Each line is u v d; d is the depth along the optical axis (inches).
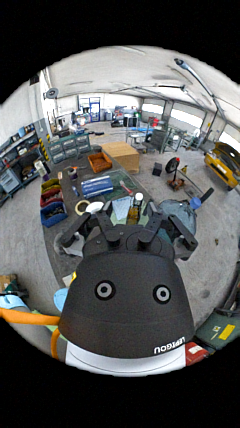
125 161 68.20
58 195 21.69
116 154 62.38
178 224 3.97
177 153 129.93
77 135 29.09
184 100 120.58
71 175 24.77
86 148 35.68
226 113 53.86
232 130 85.58
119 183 27.41
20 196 56.48
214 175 116.92
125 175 29.63
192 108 133.01
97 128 182.63
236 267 41.35
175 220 4.25
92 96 153.79
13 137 24.88
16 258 30.23
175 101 152.80
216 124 114.20
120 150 67.02
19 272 26.20
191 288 37.55
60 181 26.06
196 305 30.43
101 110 221.00
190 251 2.92
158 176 84.76
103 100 186.04
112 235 2.93
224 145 62.50
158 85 76.43
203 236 56.66
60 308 5.05
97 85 87.44
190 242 2.96
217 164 78.06
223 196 89.20
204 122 139.23
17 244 35.58
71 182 26.12
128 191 25.04
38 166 19.34
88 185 22.29
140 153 107.50
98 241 3.05
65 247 2.88
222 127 105.73
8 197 52.96
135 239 3.24
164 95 137.24
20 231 41.12
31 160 62.97
